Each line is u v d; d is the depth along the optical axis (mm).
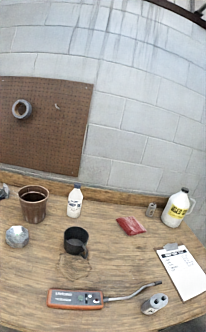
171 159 926
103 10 592
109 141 877
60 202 878
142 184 983
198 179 990
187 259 540
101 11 595
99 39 666
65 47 678
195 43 647
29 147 849
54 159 880
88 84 738
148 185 987
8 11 547
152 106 807
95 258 532
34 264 440
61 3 562
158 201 991
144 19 609
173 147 897
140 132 861
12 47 651
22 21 590
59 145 851
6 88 719
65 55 697
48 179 953
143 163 930
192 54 678
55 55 693
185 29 615
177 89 767
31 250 498
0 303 258
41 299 318
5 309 247
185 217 1121
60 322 260
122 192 963
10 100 746
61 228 667
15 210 700
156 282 412
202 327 555
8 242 476
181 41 651
